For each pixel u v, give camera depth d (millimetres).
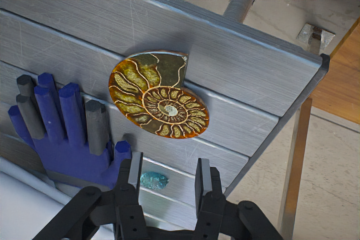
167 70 341
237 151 422
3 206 487
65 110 406
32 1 344
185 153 450
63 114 412
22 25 369
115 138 466
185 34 326
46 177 592
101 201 250
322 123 1410
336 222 1851
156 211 576
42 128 454
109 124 448
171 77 346
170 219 583
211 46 328
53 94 415
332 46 1170
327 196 1721
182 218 570
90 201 241
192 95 356
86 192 245
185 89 357
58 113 435
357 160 1502
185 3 318
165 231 230
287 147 1555
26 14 358
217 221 231
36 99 406
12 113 461
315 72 319
